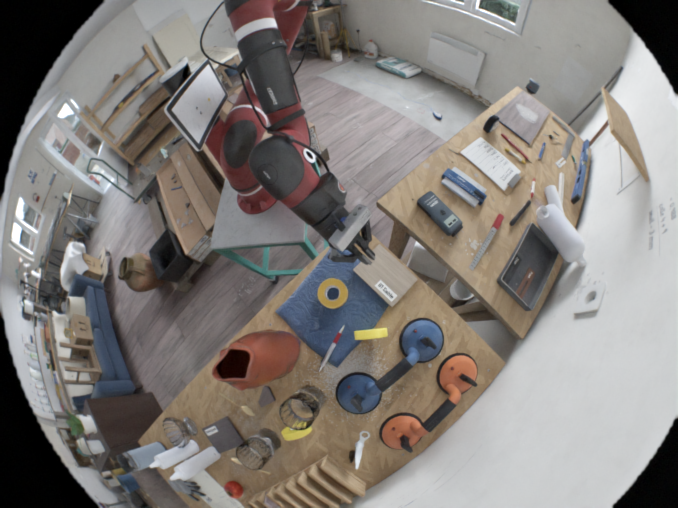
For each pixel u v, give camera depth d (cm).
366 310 56.2
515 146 67.1
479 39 128.5
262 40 26.3
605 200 43.2
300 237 78.2
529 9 61.4
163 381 126.4
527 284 52.0
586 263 41.5
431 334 50.7
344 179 167.7
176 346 135.9
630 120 28.3
